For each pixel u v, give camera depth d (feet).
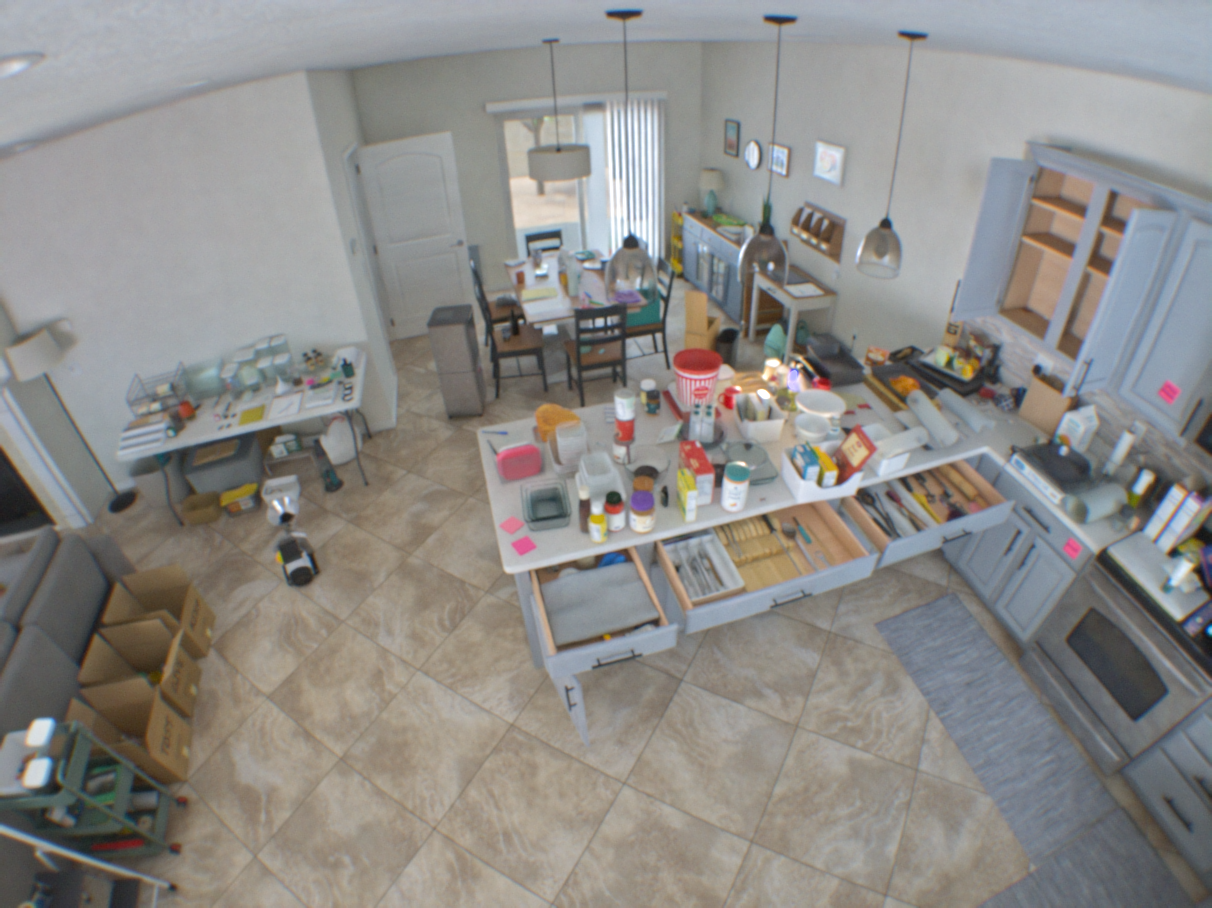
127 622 8.452
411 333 19.405
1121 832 6.130
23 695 6.260
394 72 16.527
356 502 12.918
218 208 10.638
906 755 7.737
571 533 7.729
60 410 11.875
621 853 7.026
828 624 9.789
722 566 7.840
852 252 14.095
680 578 7.649
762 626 9.875
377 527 12.249
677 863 6.873
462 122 18.194
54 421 11.596
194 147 9.727
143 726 7.999
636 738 8.394
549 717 8.734
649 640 6.717
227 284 11.675
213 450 13.029
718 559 7.943
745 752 8.087
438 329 13.675
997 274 8.501
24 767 5.384
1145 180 5.652
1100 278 7.603
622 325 13.831
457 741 8.423
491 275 22.007
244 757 8.050
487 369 17.399
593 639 7.042
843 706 8.522
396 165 15.920
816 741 8.109
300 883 6.578
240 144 10.025
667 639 6.812
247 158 10.243
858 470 7.787
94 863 5.347
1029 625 8.359
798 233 15.591
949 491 8.596
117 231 10.105
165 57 2.783
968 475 8.775
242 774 7.817
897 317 13.054
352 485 13.405
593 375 16.792
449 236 17.749
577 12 4.956
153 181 9.811
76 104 3.704
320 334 13.115
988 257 8.213
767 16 5.271
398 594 10.780
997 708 8.093
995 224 7.840
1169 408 6.180
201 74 4.723
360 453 14.397
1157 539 6.732
